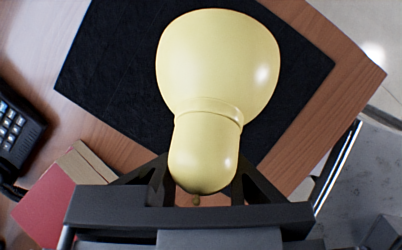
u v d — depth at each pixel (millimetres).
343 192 420
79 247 82
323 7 993
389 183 410
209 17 118
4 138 376
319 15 325
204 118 113
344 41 334
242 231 77
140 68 360
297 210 77
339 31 330
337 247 462
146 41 347
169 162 114
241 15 119
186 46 117
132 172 114
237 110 120
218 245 75
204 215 80
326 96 361
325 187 432
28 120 366
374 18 986
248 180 121
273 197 109
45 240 382
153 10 333
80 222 81
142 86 368
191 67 116
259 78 119
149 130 389
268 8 328
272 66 125
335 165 424
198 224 78
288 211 78
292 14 328
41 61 368
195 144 107
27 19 347
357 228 445
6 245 517
